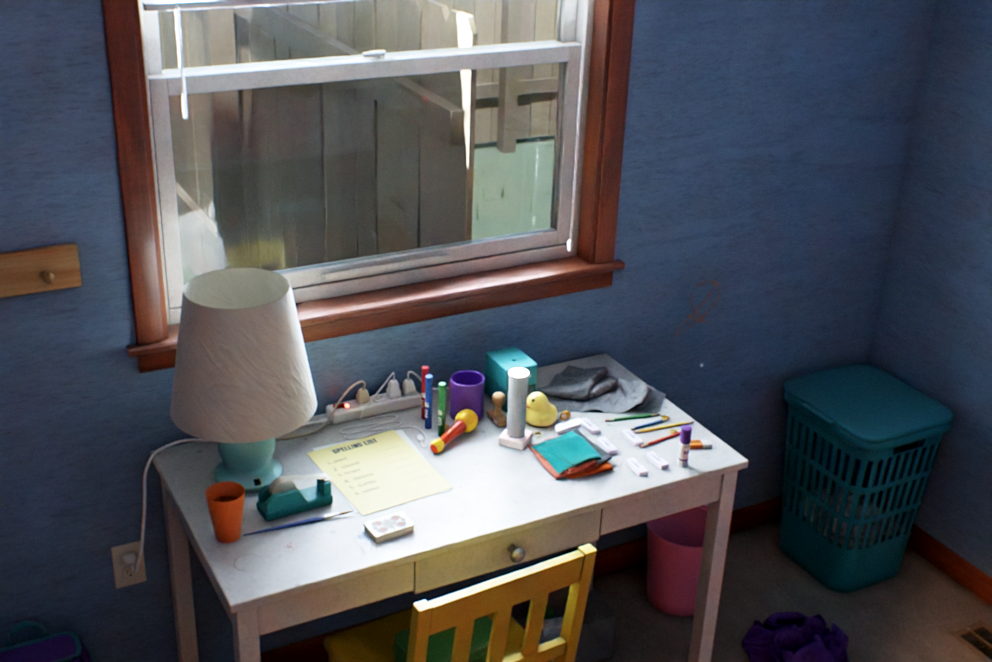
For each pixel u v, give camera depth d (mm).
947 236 3389
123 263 2478
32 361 2468
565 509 2520
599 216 3014
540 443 2745
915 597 3499
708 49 2977
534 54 2825
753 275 3364
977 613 3443
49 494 2604
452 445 2737
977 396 3395
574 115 2947
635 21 2842
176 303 2643
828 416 3323
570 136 2966
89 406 2567
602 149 2942
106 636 2817
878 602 3471
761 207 3275
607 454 2688
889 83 3320
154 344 2561
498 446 2741
